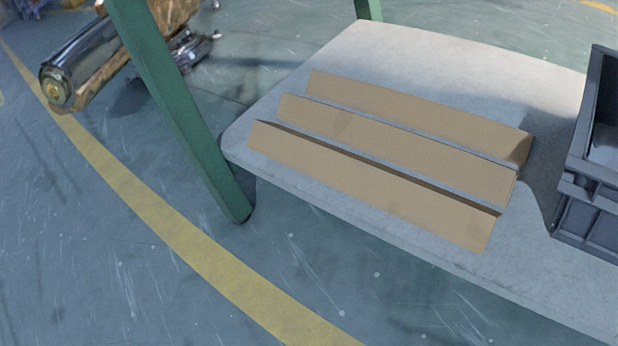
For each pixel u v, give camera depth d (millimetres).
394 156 598
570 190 364
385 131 608
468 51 770
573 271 400
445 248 480
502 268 437
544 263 422
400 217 530
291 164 643
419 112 635
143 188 1020
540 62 695
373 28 922
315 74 766
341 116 657
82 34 996
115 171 1114
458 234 475
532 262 429
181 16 1434
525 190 505
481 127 571
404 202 523
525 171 527
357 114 660
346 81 722
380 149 613
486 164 510
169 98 599
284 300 700
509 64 711
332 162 595
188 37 1479
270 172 653
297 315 672
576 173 368
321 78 757
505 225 477
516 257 441
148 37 527
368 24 943
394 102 663
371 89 691
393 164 601
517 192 507
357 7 954
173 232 881
